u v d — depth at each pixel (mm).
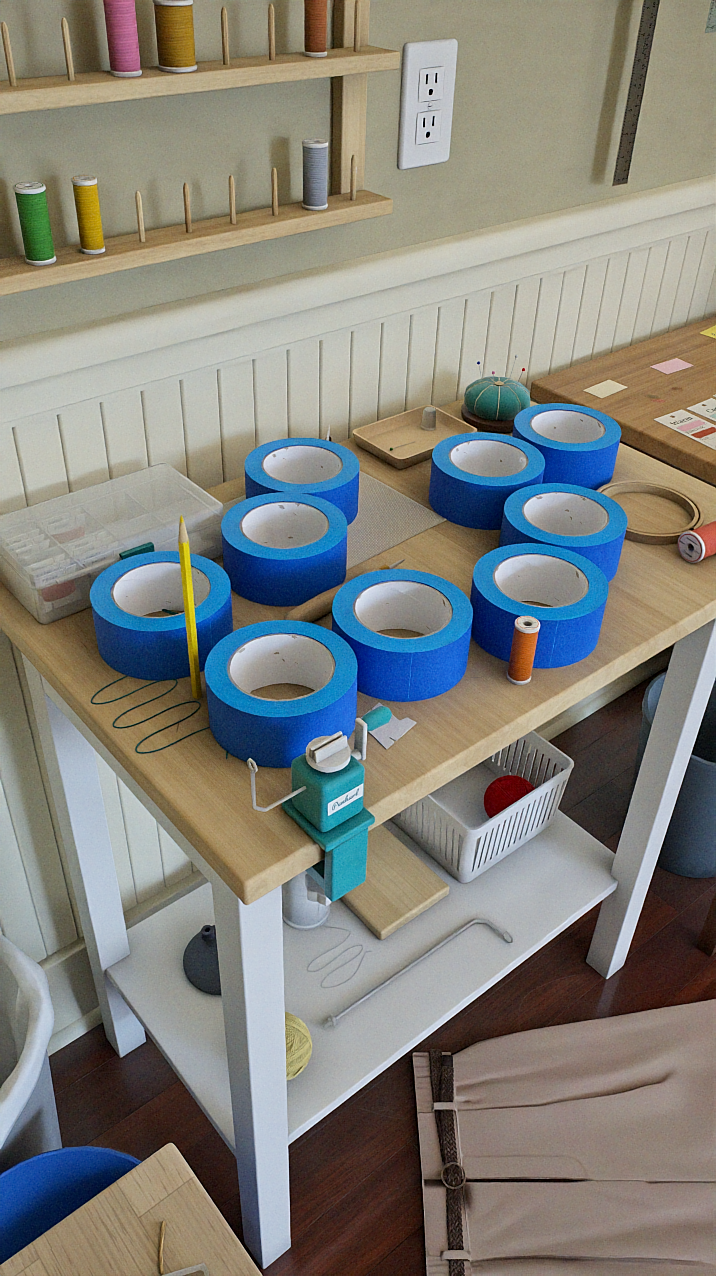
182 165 894
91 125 827
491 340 1270
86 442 970
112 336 904
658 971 1497
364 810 706
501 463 1069
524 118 1124
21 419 906
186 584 735
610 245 1307
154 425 1010
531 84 1106
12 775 1117
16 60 768
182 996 1221
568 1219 1209
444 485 1010
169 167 887
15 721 1082
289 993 1228
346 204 966
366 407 1187
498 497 992
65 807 1073
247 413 1078
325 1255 1184
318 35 863
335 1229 1206
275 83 912
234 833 695
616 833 1706
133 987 1228
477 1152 1270
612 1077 1349
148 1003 1212
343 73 883
